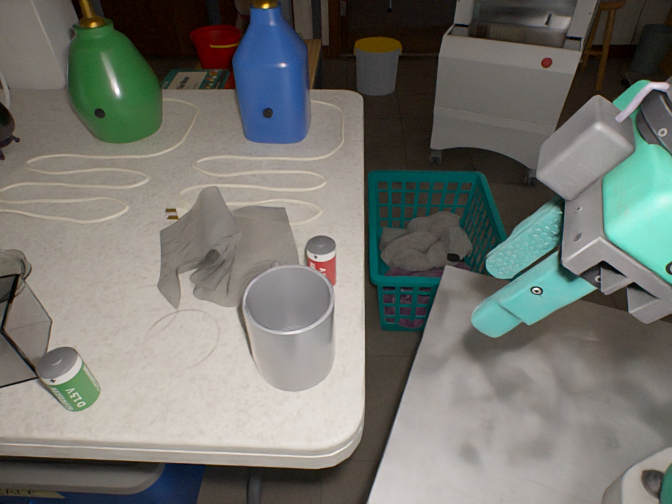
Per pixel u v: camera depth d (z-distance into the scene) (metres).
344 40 3.181
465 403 0.505
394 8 4.004
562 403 0.503
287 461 0.415
